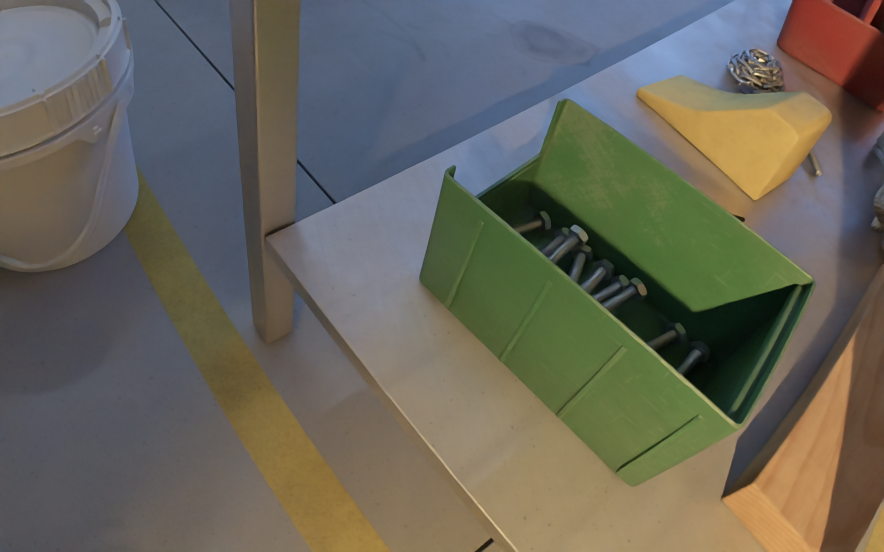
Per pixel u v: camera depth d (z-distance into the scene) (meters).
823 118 0.479
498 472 0.333
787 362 0.380
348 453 0.524
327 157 0.838
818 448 0.290
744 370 0.301
